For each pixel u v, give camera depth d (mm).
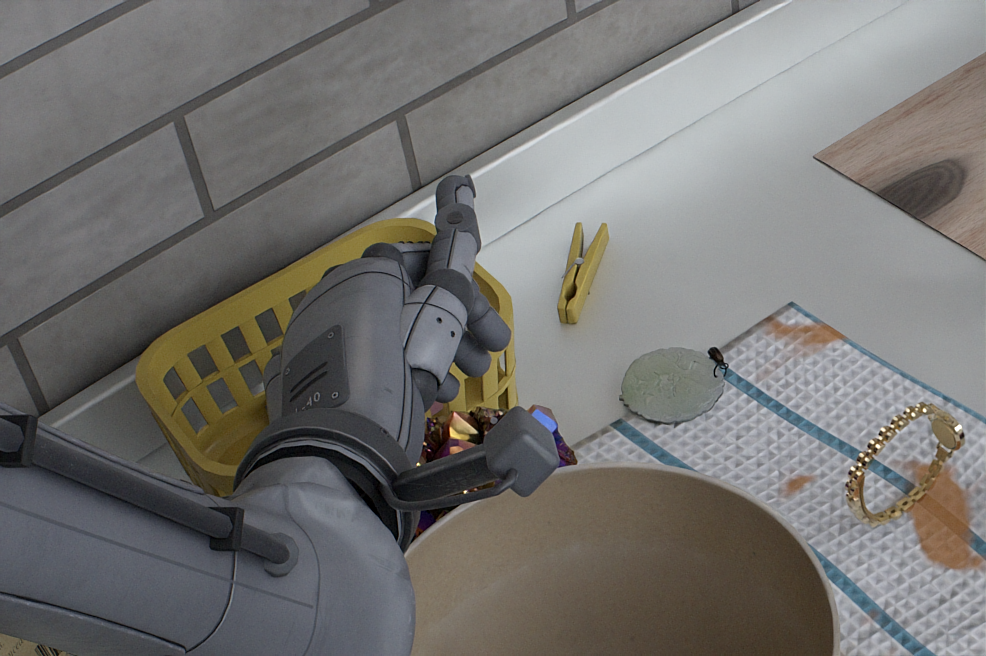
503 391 856
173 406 844
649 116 1032
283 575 502
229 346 885
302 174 885
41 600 411
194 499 473
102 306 831
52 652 769
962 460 872
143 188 815
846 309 951
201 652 480
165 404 838
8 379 809
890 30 1133
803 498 857
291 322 674
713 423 890
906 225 999
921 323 943
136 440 868
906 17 1144
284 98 852
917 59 1111
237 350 890
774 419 892
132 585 439
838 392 905
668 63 1023
